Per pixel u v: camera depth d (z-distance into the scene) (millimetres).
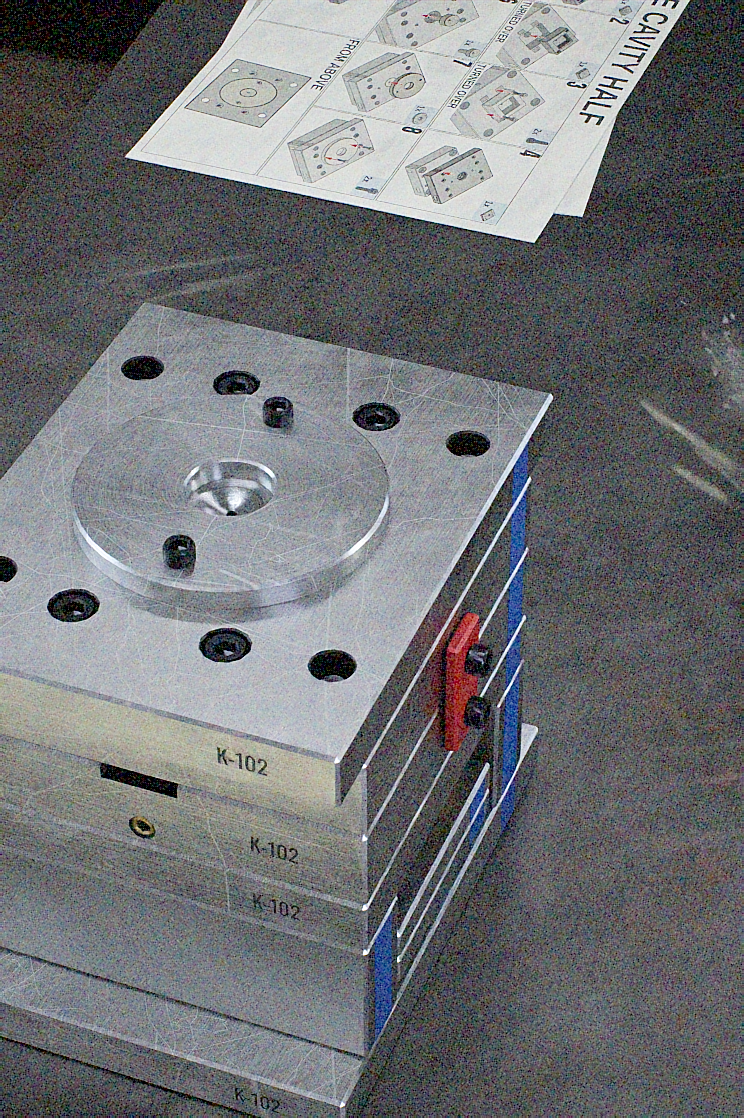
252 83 1427
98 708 823
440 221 1326
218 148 1378
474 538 881
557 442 1195
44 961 941
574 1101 919
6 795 895
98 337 1256
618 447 1192
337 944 879
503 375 1232
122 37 3096
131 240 1317
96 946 925
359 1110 913
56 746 872
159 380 941
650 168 1364
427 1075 928
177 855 882
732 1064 931
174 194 1348
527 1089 923
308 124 1395
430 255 1306
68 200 1344
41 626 844
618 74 1432
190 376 942
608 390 1223
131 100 1416
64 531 879
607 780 1035
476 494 892
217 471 896
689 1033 941
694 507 1160
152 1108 918
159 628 843
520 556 942
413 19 1477
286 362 948
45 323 1265
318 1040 911
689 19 1478
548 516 1156
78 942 927
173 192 1349
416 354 1245
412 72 1435
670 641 1095
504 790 1000
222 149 1377
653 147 1379
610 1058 933
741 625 1102
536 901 988
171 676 826
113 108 1410
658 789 1032
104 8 3147
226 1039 914
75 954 932
